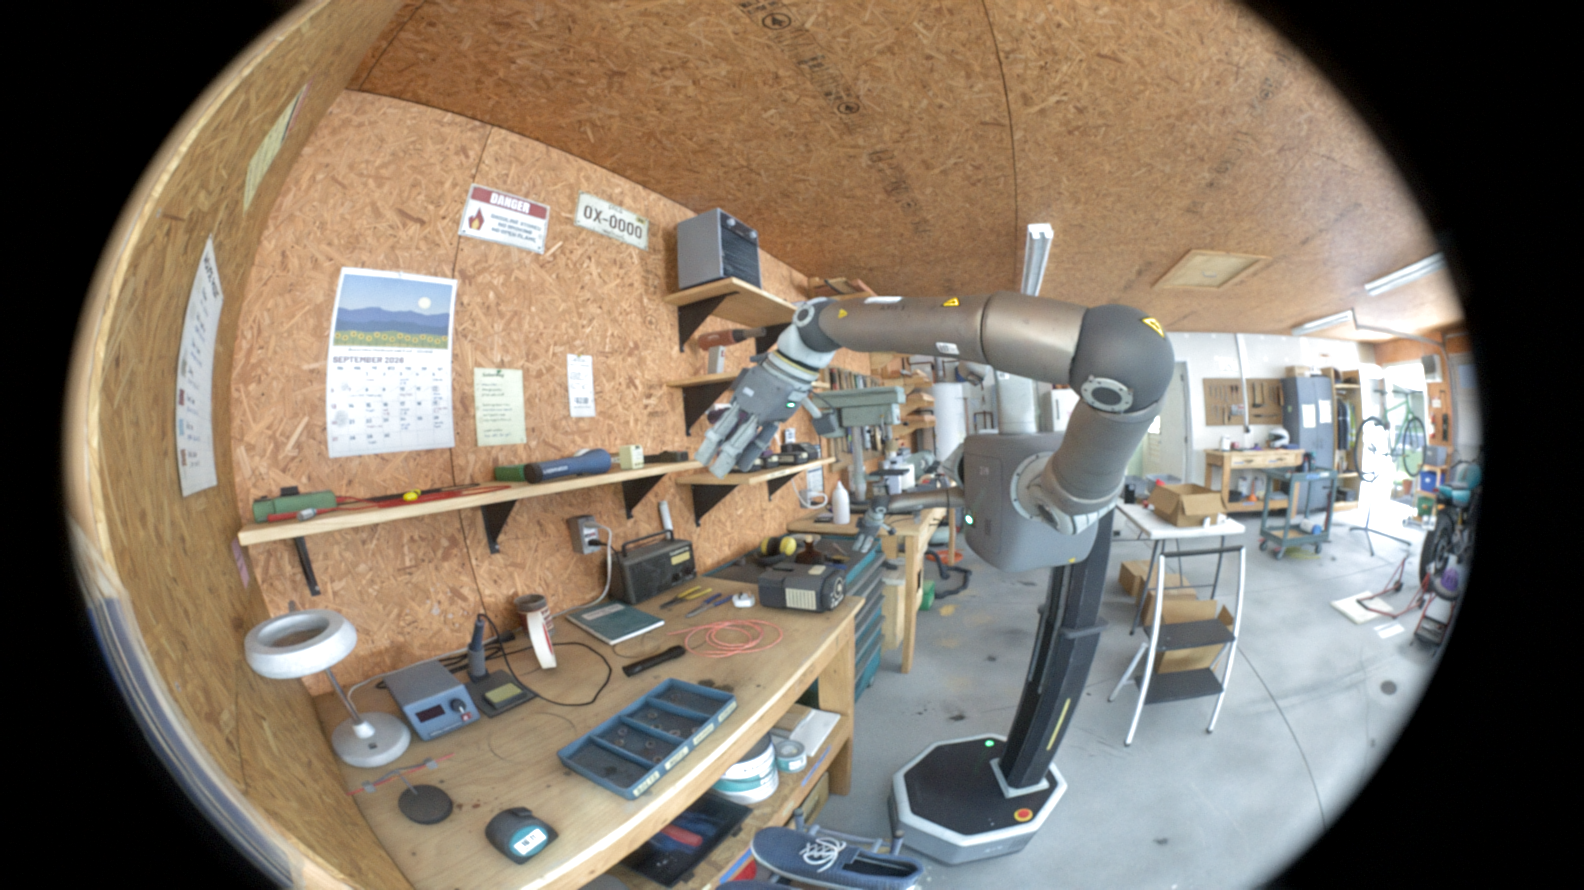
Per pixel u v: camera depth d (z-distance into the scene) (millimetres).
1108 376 237
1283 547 1697
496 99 579
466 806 268
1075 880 372
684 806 415
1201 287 1830
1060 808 720
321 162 338
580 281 1040
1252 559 1946
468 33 301
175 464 105
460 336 758
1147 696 948
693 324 1384
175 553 81
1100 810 633
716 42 543
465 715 446
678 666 711
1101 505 414
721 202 1407
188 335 111
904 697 1627
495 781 334
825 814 945
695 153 1047
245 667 139
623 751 425
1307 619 939
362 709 393
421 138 528
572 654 740
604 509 1120
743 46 565
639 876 407
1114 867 350
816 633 830
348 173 412
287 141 162
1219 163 589
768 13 447
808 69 663
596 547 1030
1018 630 2067
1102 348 233
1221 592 1714
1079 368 256
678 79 673
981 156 1026
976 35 452
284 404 425
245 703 97
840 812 948
